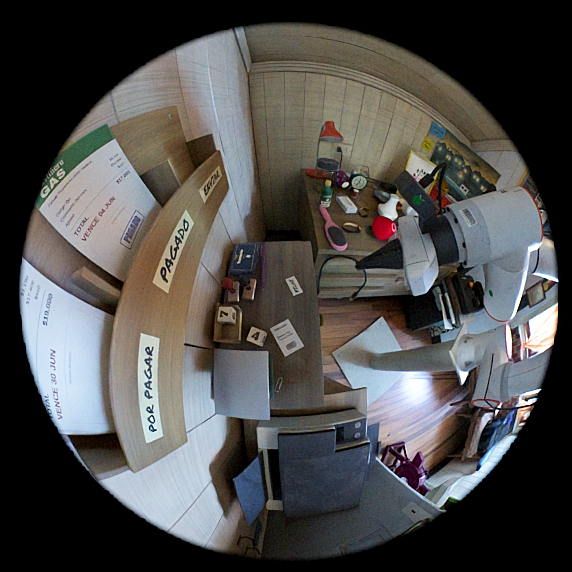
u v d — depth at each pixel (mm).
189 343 224
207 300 307
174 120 82
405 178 93
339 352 1027
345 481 173
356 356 1011
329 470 199
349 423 286
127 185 66
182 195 116
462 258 95
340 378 960
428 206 91
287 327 323
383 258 179
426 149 443
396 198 479
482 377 139
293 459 221
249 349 304
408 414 772
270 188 943
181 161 144
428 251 115
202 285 286
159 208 119
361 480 166
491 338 164
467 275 605
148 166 88
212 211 192
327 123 381
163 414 72
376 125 436
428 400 791
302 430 272
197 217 154
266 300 349
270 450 289
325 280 648
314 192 632
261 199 1013
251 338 284
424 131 326
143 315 80
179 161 140
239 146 399
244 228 602
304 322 329
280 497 173
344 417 317
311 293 356
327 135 406
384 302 1196
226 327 302
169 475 55
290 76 216
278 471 265
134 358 64
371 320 1133
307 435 252
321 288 761
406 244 145
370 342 1050
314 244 547
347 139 575
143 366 70
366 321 1131
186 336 218
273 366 291
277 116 462
